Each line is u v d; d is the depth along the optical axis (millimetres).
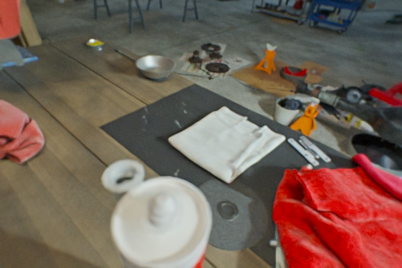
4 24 475
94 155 445
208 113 577
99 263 298
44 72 680
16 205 351
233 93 2470
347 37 4474
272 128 547
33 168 407
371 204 358
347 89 2284
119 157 442
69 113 536
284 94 2516
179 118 552
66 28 3693
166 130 513
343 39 4347
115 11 4698
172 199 112
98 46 838
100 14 4454
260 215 365
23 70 680
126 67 744
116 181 142
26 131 427
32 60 732
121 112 554
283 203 361
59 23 3866
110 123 517
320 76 2955
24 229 324
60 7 4655
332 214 345
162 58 726
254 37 4016
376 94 2347
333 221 331
